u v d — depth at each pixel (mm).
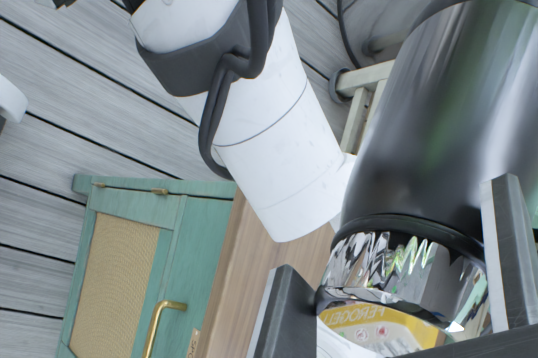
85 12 1107
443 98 148
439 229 141
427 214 143
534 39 151
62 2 213
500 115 145
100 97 1160
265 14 132
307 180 271
